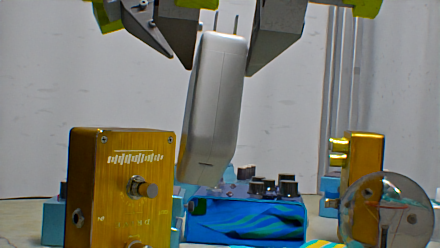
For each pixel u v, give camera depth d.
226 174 0.931
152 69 1.013
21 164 0.930
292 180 0.779
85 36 0.957
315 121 1.150
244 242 0.698
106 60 0.970
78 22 0.955
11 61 0.907
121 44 0.979
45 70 0.944
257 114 1.092
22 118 0.925
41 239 0.652
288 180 0.721
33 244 0.656
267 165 1.121
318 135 1.151
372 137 0.714
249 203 0.697
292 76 1.134
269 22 0.388
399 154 1.058
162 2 0.382
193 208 0.680
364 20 1.151
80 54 0.956
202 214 0.700
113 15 0.536
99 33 0.964
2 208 0.840
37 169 0.947
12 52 0.907
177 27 0.408
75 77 0.956
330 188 0.911
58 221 0.651
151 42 0.515
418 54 1.039
